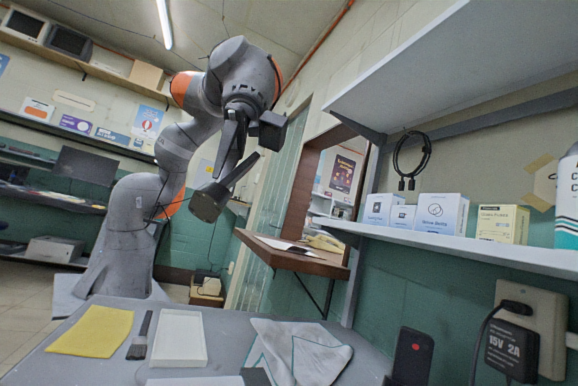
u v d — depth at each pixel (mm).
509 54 399
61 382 281
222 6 1810
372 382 446
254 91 439
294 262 704
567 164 269
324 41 1781
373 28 1124
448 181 558
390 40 958
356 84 576
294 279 1130
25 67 2431
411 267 582
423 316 521
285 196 3352
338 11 1585
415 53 445
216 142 3077
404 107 617
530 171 418
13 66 2398
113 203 773
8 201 2321
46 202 1899
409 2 912
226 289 2435
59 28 2347
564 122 398
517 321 353
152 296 851
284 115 454
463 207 384
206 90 605
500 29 363
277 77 491
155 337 403
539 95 441
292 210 1460
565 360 320
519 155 444
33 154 2283
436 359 473
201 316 507
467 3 339
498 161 473
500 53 402
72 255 2251
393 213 508
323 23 1732
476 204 489
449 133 562
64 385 278
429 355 409
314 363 456
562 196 266
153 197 816
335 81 1362
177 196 891
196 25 2075
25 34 2251
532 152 427
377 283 664
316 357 479
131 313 467
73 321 399
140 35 2411
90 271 753
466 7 345
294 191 1473
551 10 322
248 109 434
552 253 229
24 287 1905
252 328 537
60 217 2457
